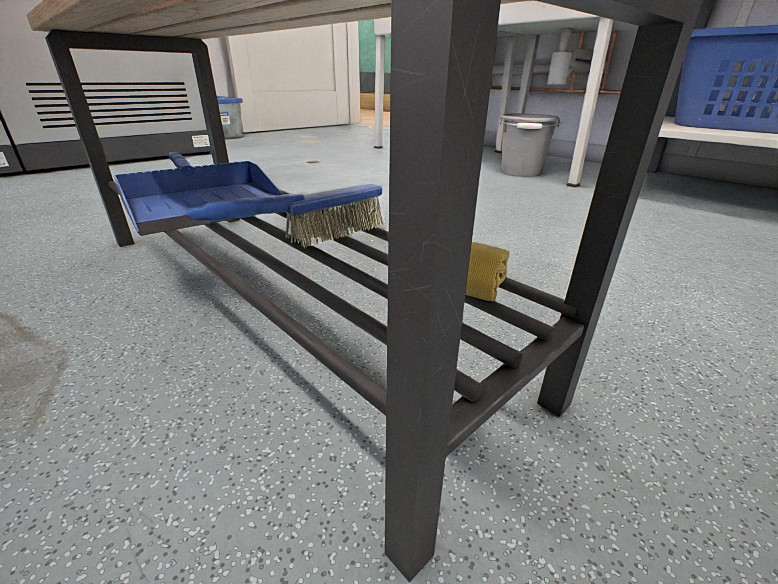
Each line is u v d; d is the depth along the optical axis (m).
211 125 0.947
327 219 0.571
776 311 0.694
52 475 0.396
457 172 0.165
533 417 0.471
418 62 0.148
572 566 0.329
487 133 2.257
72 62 0.743
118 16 0.532
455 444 0.284
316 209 0.537
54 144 1.530
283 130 2.760
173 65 1.697
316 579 0.318
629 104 0.320
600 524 0.360
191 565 0.326
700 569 0.328
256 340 0.599
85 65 1.507
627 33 1.643
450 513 0.367
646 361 0.567
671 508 0.374
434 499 0.287
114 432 0.444
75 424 0.453
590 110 1.329
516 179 1.549
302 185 1.424
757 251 0.934
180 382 0.517
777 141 1.023
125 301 0.695
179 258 0.857
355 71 3.031
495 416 0.472
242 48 2.396
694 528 0.358
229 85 2.570
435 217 0.167
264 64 2.529
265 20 0.551
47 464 0.407
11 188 1.339
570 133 1.936
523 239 0.983
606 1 0.204
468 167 0.169
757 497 0.385
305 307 0.685
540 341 0.383
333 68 2.864
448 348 0.217
